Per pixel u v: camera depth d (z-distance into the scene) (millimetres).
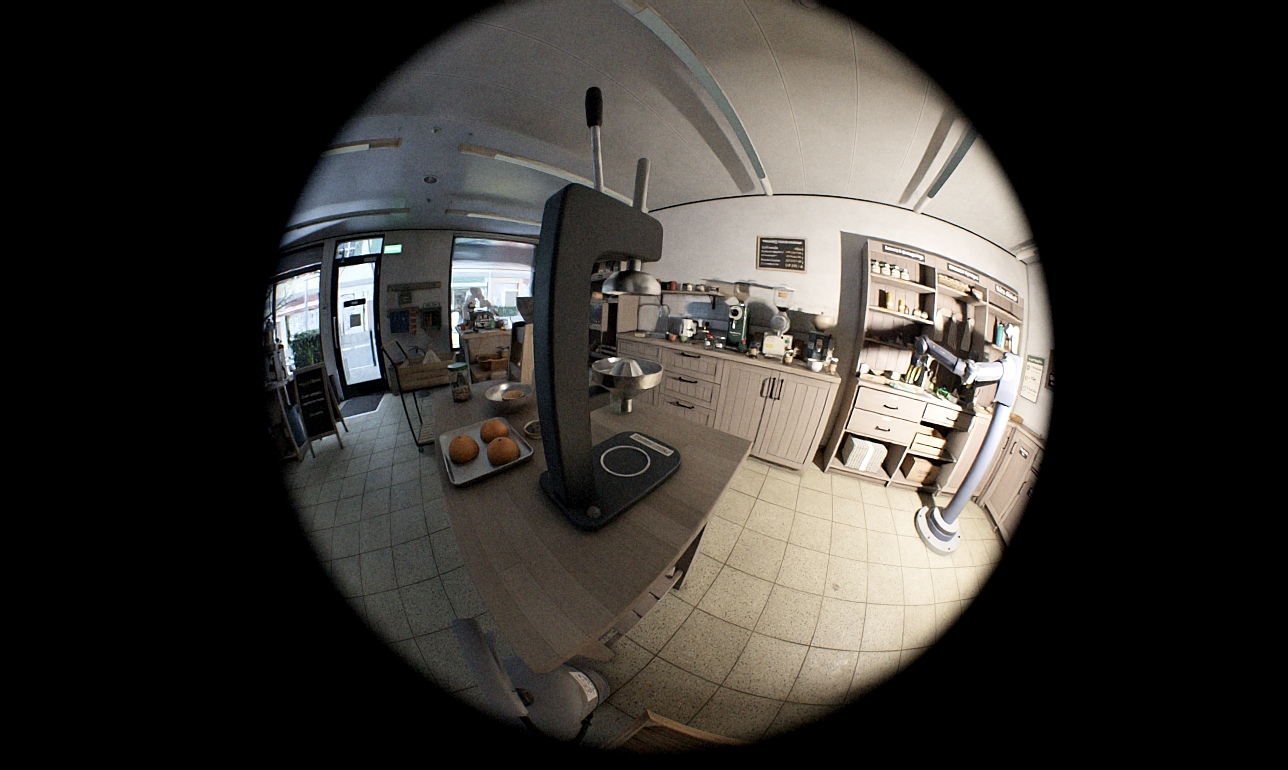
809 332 1593
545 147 1087
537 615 108
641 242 280
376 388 1603
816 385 1305
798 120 632
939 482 708
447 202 1417
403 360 1863
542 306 211
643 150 1268
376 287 1394
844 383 1607
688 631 460
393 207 908
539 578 156
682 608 580
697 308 2435
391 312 1660
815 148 820
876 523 786
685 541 244
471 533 178
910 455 1035
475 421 454
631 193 2061
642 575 188
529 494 288
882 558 514
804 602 486
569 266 206
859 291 1402
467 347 1751
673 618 528
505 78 310
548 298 202
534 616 105
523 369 681
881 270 1130
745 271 2041
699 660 312
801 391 1382
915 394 919
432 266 2140
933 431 924
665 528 266
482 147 756
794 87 392
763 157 1134
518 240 3274
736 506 1235
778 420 1509
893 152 432
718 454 456
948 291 700
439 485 923
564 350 225
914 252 838
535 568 168
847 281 1456
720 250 2152
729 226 2033
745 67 365
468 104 366
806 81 316
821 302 1649
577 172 1552
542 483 301
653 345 2114
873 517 847
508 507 249
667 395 2109
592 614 127
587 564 193
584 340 244
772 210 1725
